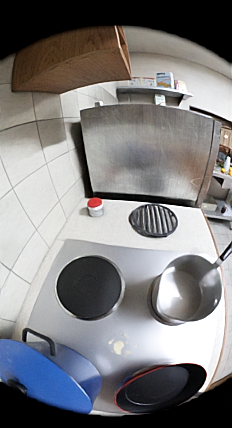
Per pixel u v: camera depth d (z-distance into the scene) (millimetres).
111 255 362
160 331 191
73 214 524
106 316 231
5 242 223
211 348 105
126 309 245
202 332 156
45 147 313
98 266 328
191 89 682
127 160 466
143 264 332
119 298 262
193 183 456
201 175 418
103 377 104
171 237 397
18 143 210
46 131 291
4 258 217
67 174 471
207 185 440
